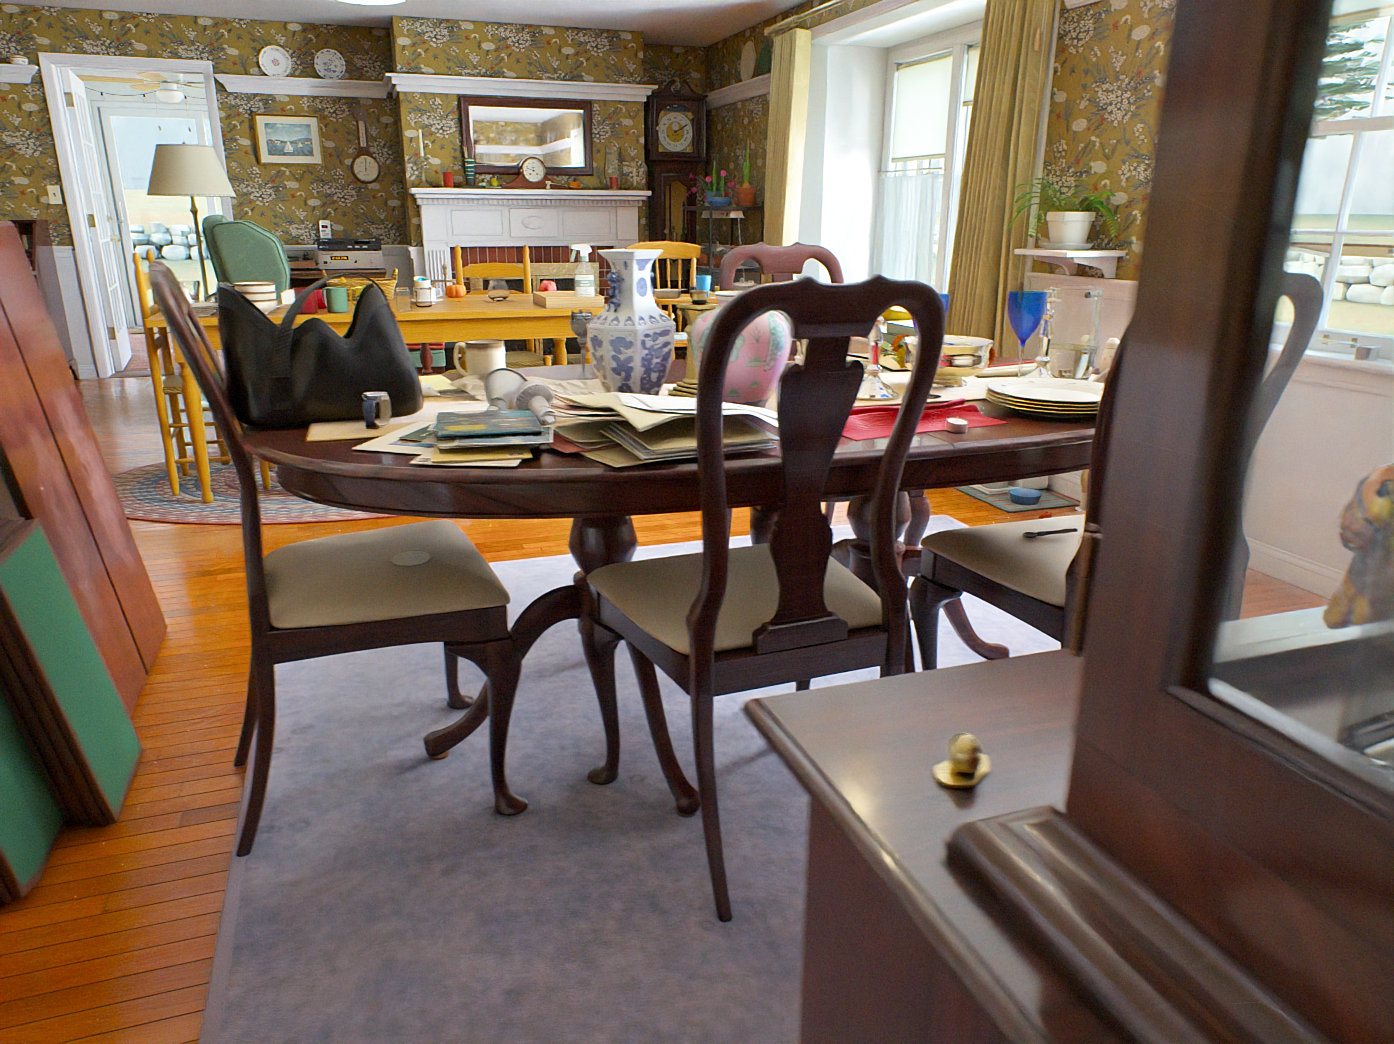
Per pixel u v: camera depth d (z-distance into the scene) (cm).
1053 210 407.1
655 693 198.4
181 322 150.9
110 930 162.8
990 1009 39.9
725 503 151.9
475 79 663.5
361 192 713.4
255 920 163.9
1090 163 384.7
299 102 684.6
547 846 183.0
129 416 565.3
